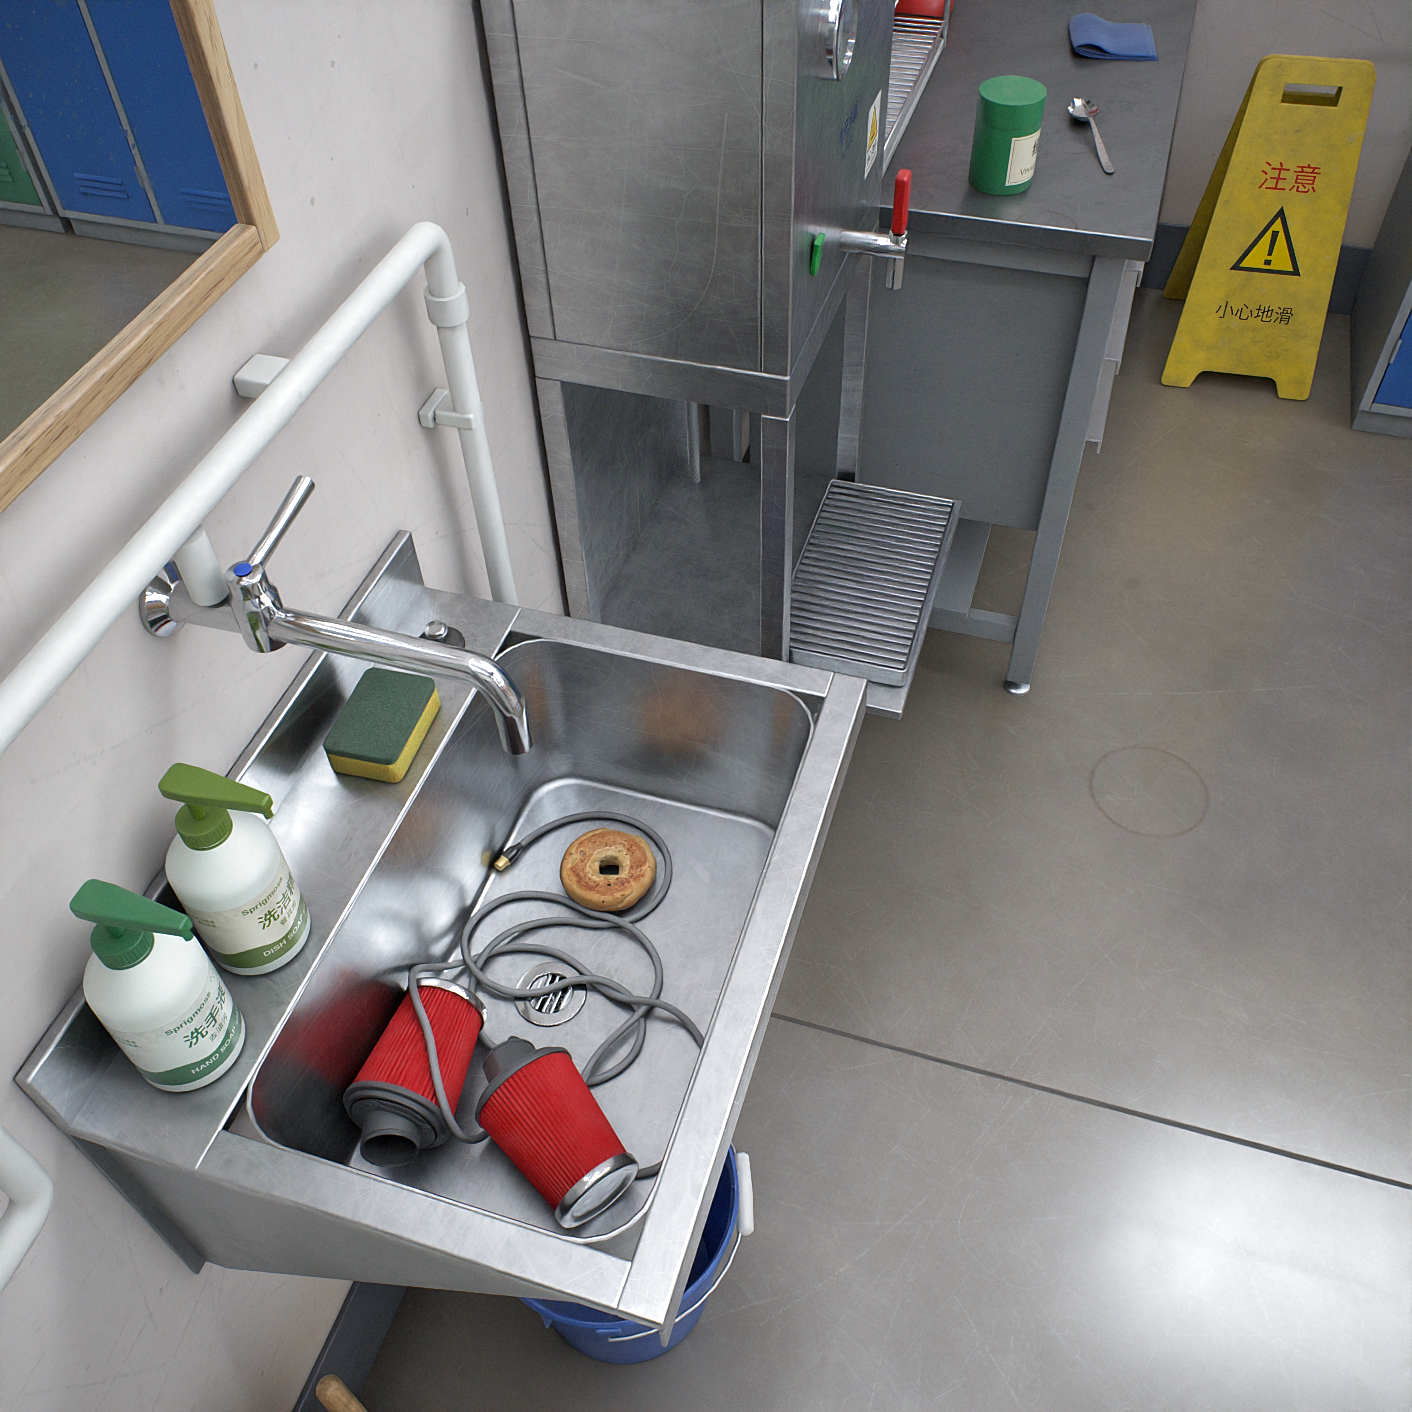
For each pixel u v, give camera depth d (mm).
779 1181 1690
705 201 1191
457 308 1100
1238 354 2729
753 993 952
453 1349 1567
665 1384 1535
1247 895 1954
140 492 852
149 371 836
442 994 1084
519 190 1242
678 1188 859
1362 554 2436
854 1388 1527
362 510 1130
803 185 1187
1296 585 2387
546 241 1274
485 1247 837
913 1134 1726
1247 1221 1640
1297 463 2617
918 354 1862
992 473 1971
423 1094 1019
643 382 1362
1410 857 1990
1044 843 2027
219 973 976
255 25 864
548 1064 1029
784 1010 1851
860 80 1328
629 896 1201
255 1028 945
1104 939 1912
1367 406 2615
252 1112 904
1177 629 2322
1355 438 2664
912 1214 1657
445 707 1145
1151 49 1914
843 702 1135
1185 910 1940
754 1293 1600
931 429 1947
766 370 1304
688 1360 1552
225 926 919
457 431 1273
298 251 962
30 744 804
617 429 1657
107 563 836
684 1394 1528
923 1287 1599
